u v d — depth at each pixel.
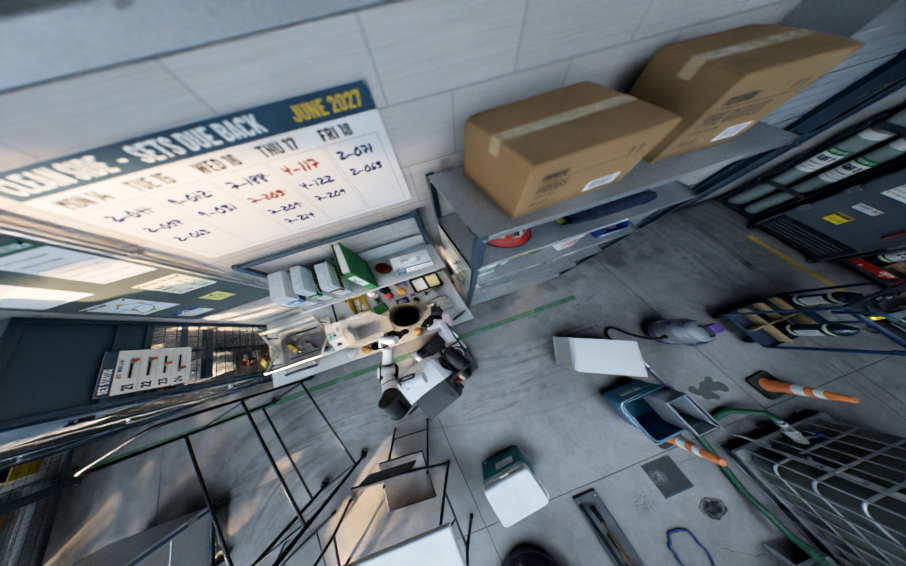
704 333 1.735
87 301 0.807
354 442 1.965
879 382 1.822
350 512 1.742
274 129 0.490
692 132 0.604
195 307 1.106
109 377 0.884
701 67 0.510
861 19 0.575
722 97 0.504
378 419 2.033
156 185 0.518
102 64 0.344
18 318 0.774
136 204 0.544
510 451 1.780
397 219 0.925
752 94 0.524
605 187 0.669
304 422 2.079
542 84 0.607
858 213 1.960
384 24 0.397
